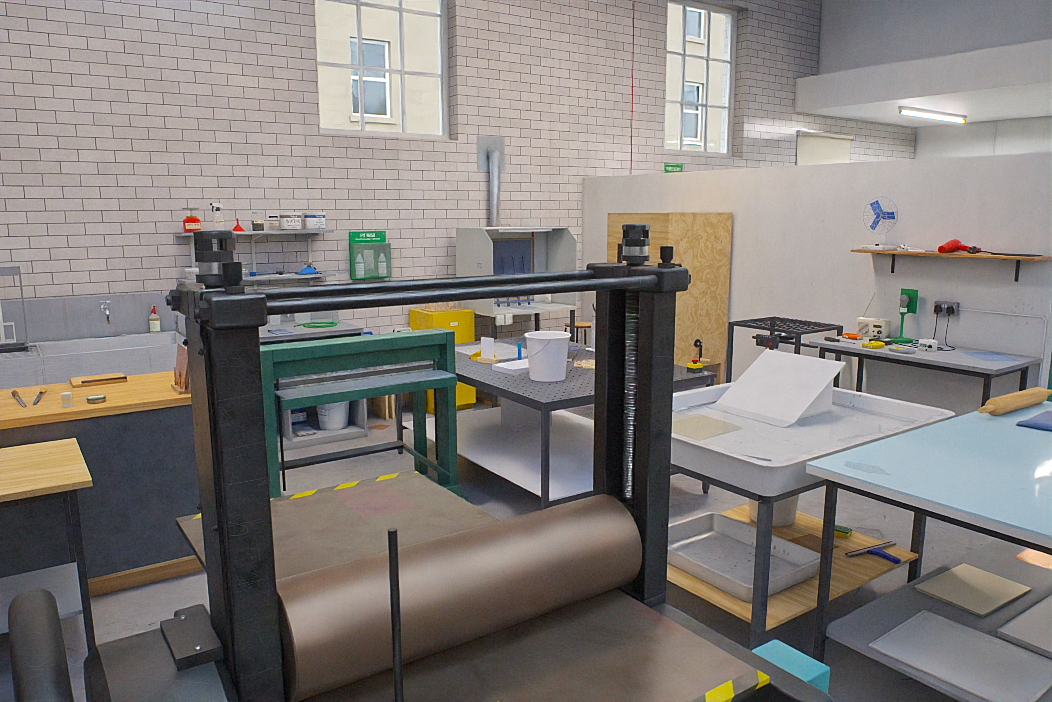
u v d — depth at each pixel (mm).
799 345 5298
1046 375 4601
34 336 5332
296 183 6253
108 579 3581
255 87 5962
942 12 8446
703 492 4884
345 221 6535
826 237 5667
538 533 1585
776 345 5441
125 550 3597
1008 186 4606
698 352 6325
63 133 5282
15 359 4722
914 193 5089
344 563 1428
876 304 5397
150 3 5466
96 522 3508
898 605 2983
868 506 4643
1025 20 7774
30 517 3351
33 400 3565
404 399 7022
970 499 2345
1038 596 3035
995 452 2805
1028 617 2829
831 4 9535
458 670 1445
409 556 1454
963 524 2318
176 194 5754
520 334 7736
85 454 3442
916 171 5062
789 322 5695
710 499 4779
